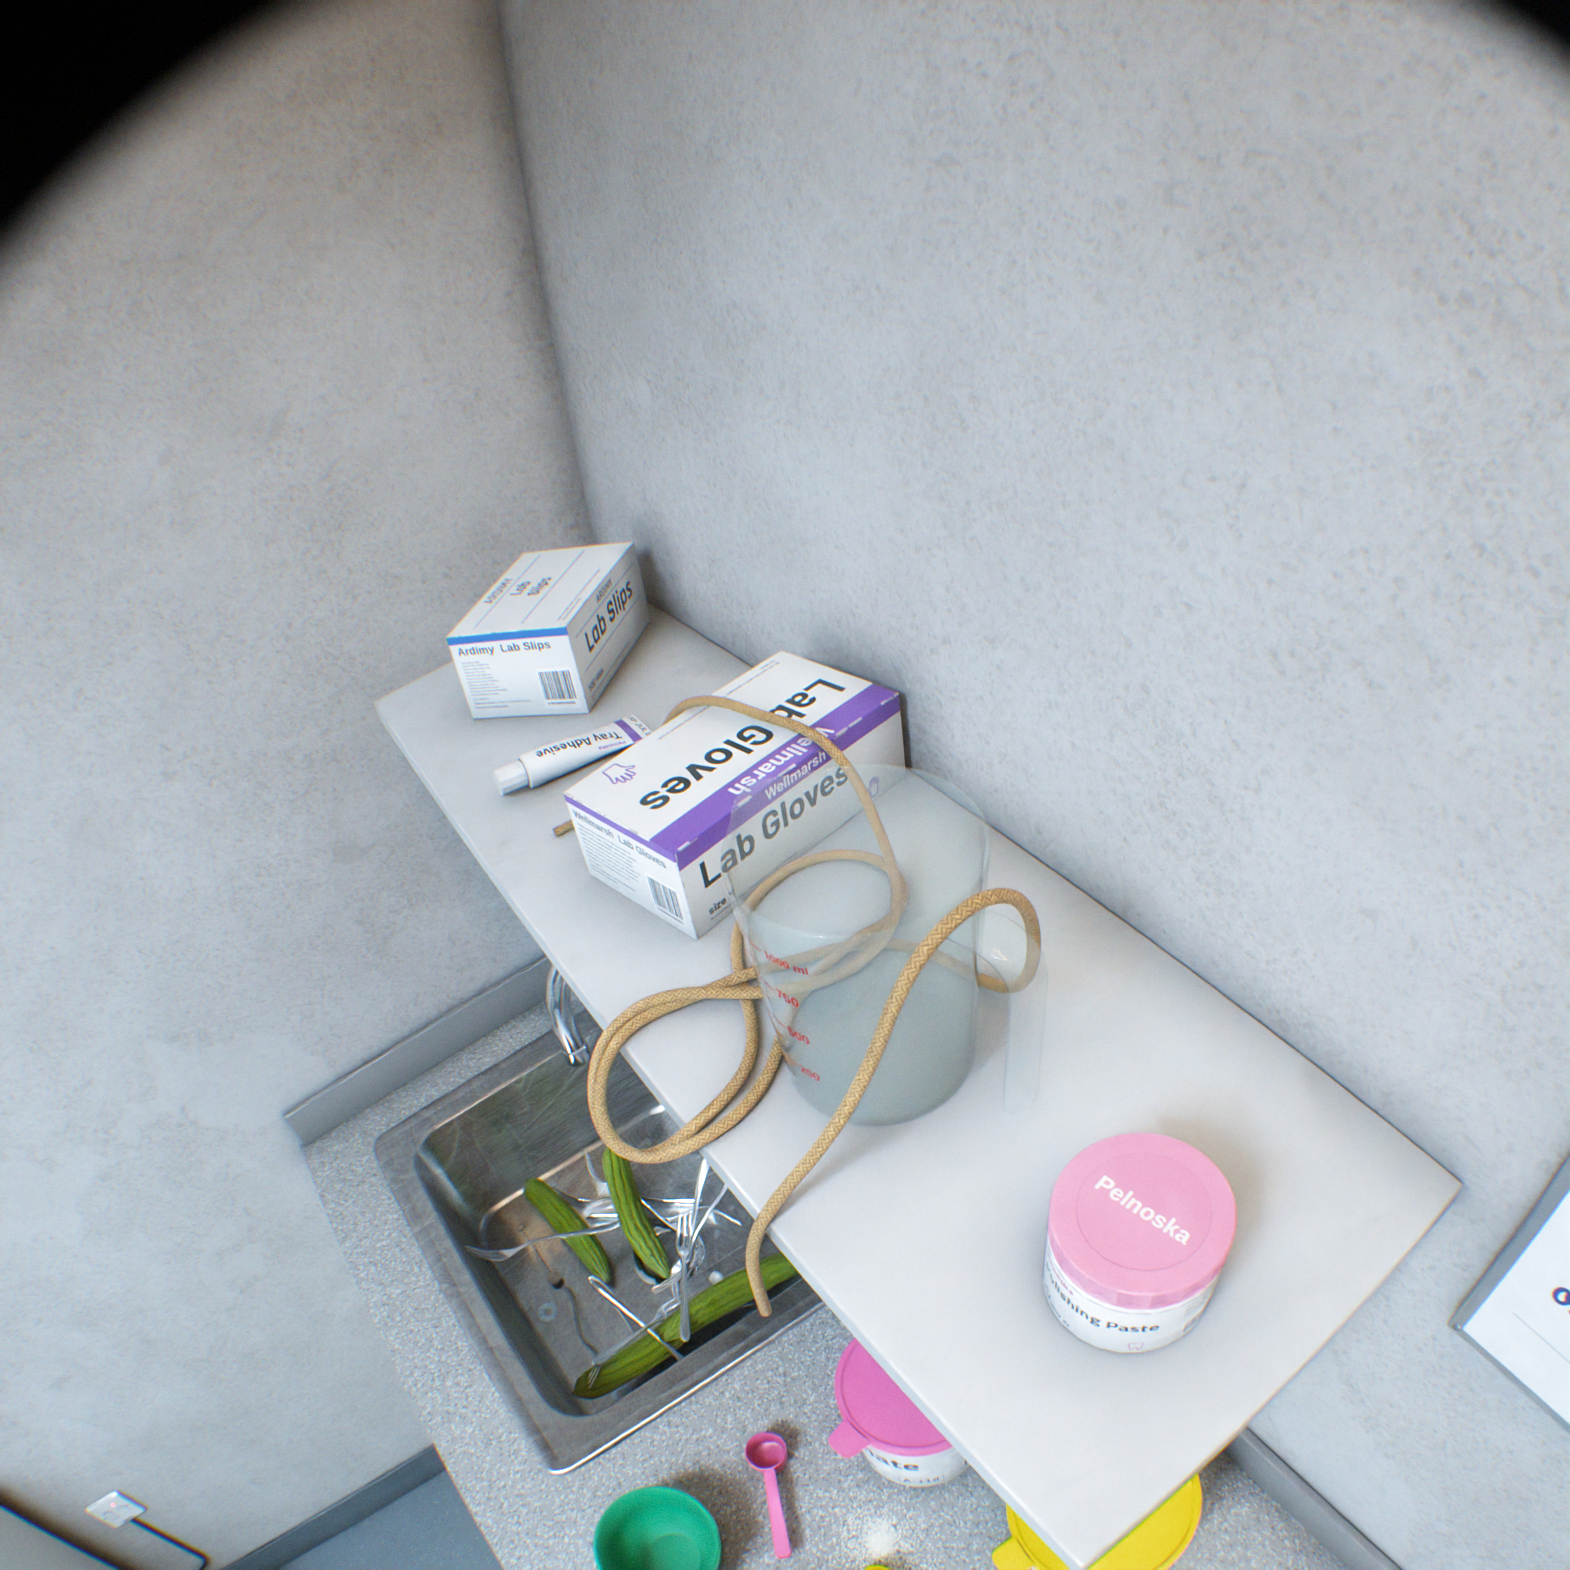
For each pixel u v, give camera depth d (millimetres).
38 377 533
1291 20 225
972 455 522
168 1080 1018
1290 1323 457
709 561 836
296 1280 1305
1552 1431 505
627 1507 841
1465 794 389
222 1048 1051
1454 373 286
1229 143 288
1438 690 374
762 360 617
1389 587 367
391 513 858
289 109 523
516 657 812
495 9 560
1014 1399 447
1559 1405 477
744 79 448
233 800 914
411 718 883
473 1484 903
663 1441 933
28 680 688
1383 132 237
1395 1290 585
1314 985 528
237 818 927
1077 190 358
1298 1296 465
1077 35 294
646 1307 1216
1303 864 492
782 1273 1211
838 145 439
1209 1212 432
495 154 678
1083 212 364
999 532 542
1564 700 325
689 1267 1230
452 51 572
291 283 647
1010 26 312
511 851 732
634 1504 844
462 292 758
